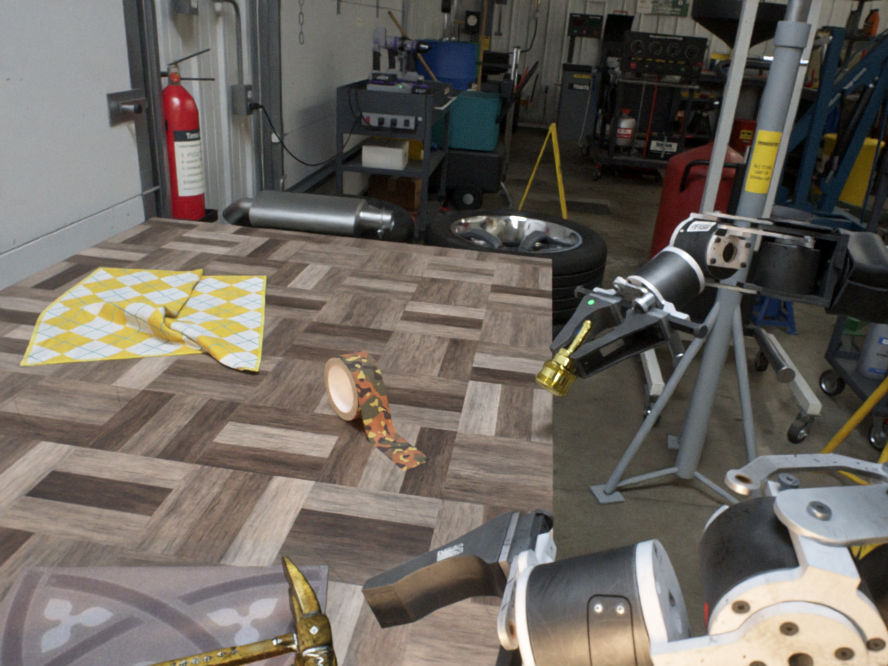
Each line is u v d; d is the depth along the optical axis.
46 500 0.532
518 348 0.853
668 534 1.787
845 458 0.302
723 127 2.352
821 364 2.839
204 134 2.529
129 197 1.944
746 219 0.675
